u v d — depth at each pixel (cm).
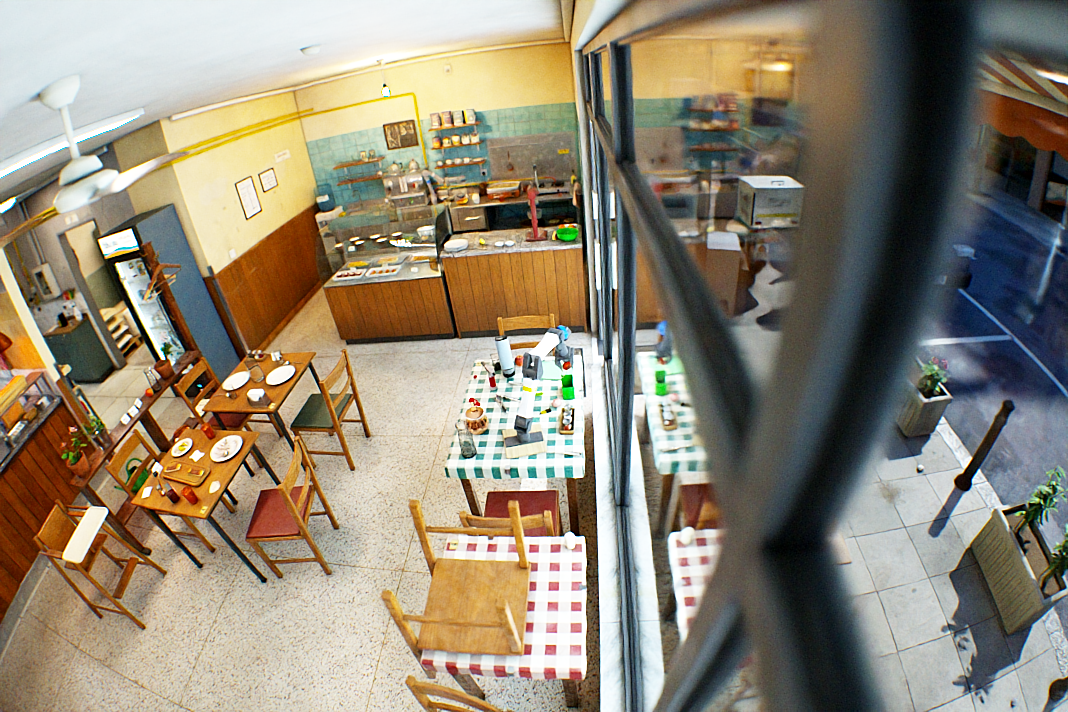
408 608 239.4
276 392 299.2
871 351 19.5
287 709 184.8
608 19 93.8
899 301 17.6
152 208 375.1
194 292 403.2
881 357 19.3
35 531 238.5
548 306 446.3
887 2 11.7
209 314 425.6
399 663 211.2
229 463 242.6
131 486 245.1
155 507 213.3
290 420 390.6
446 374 427.5
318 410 325.9
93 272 510.6
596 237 388.8
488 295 443.6
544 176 600.5
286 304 551.5
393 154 592.3
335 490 318.8
